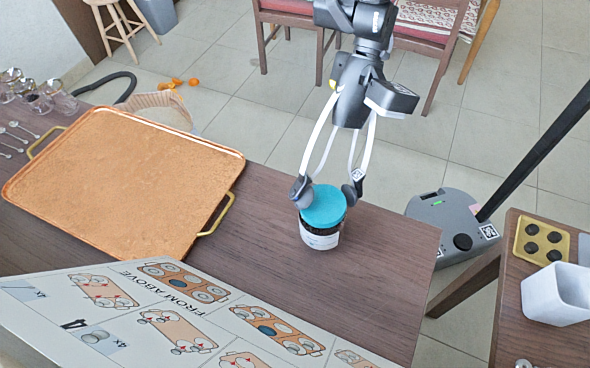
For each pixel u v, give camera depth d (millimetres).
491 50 2284
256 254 568
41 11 1885
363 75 414
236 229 597
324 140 1833
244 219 608
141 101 1281
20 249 585
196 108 2016
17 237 599
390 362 447
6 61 1806
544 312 539
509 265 642
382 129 1870
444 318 1277
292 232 590
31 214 627
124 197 639
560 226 687
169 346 299
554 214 1525
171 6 2468
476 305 1301
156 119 1271
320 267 551
